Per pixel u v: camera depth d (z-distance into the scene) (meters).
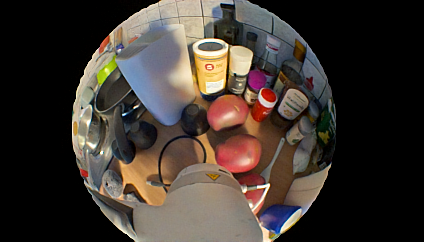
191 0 0.169
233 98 0.243
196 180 0.092
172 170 0.262
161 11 0.245
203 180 0.091
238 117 0.241
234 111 0.236
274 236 0.127
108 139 0.301
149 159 0.274
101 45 0.385
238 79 0.249
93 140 0.247
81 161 0.647
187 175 0.105
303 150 0.218
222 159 0.213
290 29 0.110
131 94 0.284
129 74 0.145
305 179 0.164
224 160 0.211
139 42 0.164
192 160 0.269
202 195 0.072
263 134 0.281
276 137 0.274
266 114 0.260
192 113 0.253
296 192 0.169
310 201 0.084
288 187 0.218
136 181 0.252
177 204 0.066
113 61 0.388
